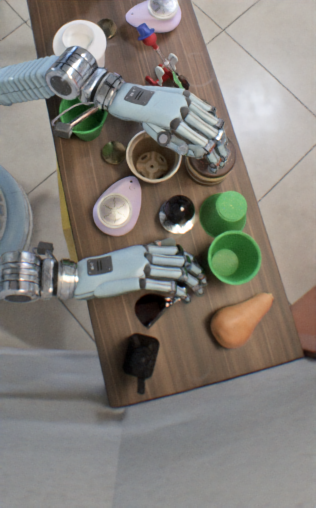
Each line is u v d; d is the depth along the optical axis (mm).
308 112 2120
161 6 1066
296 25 2275
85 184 992
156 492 408
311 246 1918
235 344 825
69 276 808
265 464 410
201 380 853
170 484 420
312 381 671
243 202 864
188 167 953
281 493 340
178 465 469
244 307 856
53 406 836
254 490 359
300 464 386
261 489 358
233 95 2160
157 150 1002
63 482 455
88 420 736
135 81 1069
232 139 1015
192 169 934
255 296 881
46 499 408
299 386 664
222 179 953
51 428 677
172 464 476
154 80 1068
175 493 395
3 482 446
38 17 1133
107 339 885
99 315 901
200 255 934
